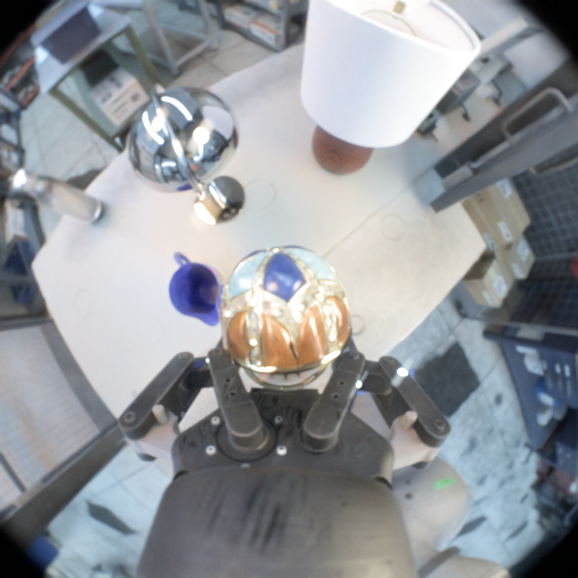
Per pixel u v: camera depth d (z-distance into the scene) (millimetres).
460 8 456
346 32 144
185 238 516
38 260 506
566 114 126
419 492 274
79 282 510
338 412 81
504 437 1512
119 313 513
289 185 521
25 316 1183
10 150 1163
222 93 518
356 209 524
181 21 1452
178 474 63
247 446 73
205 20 1092
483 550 1529
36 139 1418
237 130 267
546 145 162
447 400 1498
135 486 1442
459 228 530
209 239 518
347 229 524
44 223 1429
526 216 946
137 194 514
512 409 1512
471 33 124
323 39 170
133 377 513
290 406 95
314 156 482
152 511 1444
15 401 792
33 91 1281
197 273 489
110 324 512
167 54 1175
